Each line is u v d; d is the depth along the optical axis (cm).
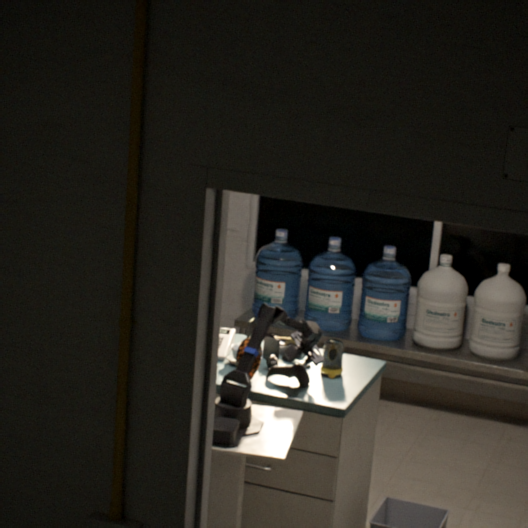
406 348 687.0
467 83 224.3
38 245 259.7
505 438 686.7
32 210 258.4
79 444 266.7
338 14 229.2
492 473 640.0
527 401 711.3
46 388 266.4
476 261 709.7
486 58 222.3
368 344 690.0
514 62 220.9
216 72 239.2
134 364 258.3
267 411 448.5
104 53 245.8
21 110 254.4
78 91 249.4
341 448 466.8
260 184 240.5
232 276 754.1
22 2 249.2
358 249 730.8
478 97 224.2
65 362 263.6
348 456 479.6
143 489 263.9
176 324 253.2
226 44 237.3
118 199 251.5
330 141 234.8
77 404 264.8
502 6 219.5
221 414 427.0
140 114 244.3
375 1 226.5
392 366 733.2
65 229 256.9
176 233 249.0
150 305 254.2
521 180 224.5
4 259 263.1
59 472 269.8
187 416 256.3
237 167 241.9
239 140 240.6
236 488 433.5
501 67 221.8
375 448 659.4
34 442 270.3
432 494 610.4
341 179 235.6
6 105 255.3
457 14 222.3
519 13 218.8
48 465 270.4
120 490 263.6
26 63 251.8
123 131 248.0
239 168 241.8
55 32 248.3
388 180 232.7
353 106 231.9
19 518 275.8
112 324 258.0
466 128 226.0
